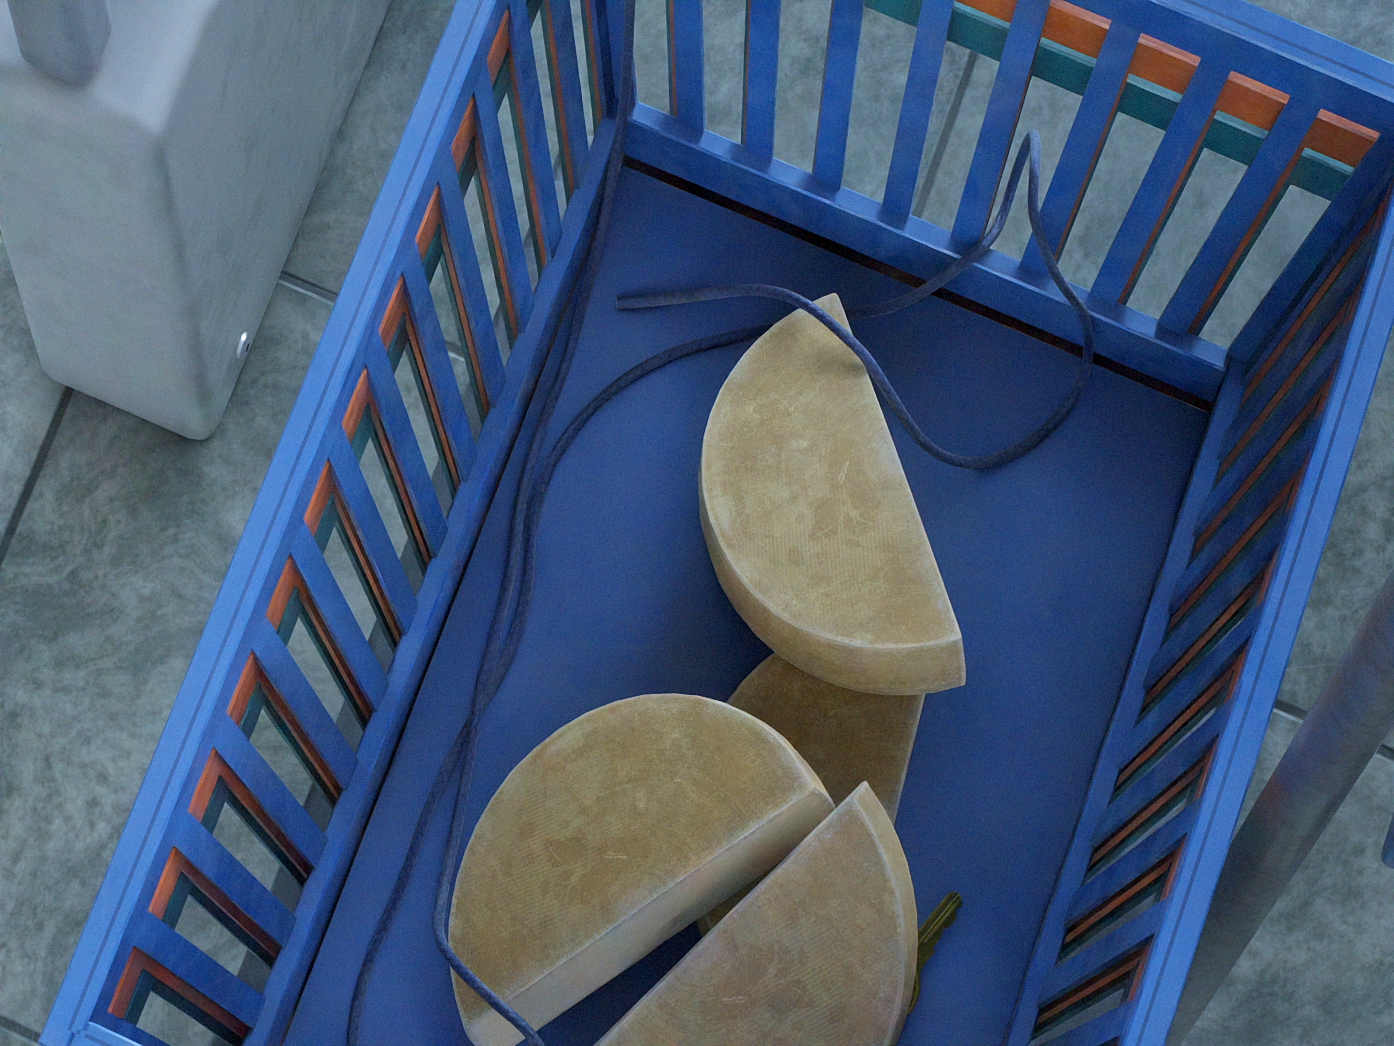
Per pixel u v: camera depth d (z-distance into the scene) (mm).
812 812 1233
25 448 1733
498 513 1330
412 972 1289
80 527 1720
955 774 1293
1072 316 1304
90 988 1094
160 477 1724
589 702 1310
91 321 1636
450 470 1295
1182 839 1113
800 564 1263
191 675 1117
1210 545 1232
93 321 1635
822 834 1205
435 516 1274
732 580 1271
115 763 1689
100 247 1552
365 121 1764
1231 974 1626
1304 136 1181
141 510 1720
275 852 1244
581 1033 1279
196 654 1118
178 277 1560
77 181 1499
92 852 1679
